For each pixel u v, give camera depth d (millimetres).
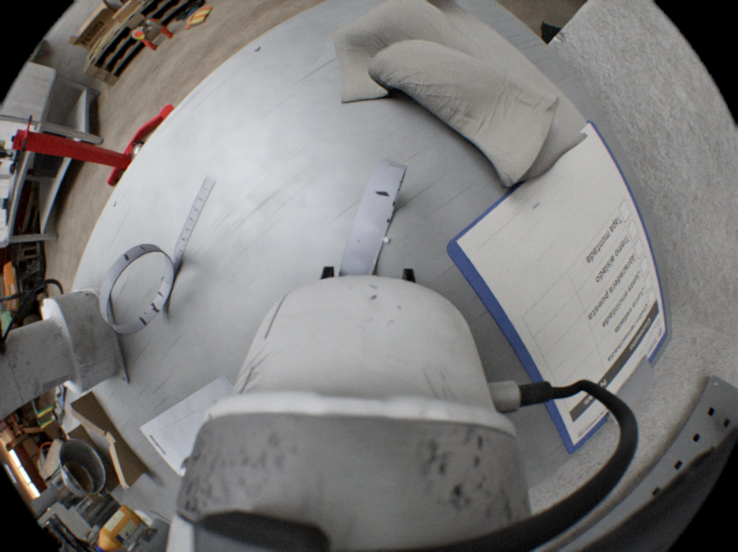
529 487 219
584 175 166
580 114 156
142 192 195
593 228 172
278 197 190
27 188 792
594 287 179
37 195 988
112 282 124
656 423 130
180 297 206
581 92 154
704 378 83
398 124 177
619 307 179
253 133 183
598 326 184
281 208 191
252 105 179
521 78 118
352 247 111
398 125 177
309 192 188
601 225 171
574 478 182
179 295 206
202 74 988
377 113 177
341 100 175
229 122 182
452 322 71
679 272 166
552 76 156
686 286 156
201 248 198
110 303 213
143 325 181
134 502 308
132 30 638
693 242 122
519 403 65
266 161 186
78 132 765
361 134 180
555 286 182
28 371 74
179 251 199
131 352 221
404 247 190
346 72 168
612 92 140
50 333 124
